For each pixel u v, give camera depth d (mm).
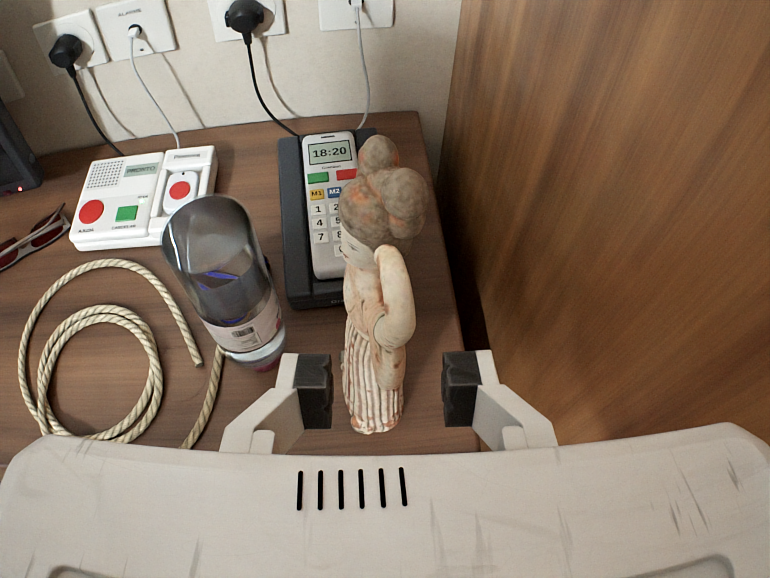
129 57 533
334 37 571
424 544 95
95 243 539
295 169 571
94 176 567
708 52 168
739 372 171
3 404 455
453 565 91
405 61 613
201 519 98
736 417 172
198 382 484
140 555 89
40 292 525
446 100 677
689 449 109
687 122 193
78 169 618
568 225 339
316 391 147
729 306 178
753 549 82
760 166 151
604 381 298
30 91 545
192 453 115
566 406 360
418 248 564
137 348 498
